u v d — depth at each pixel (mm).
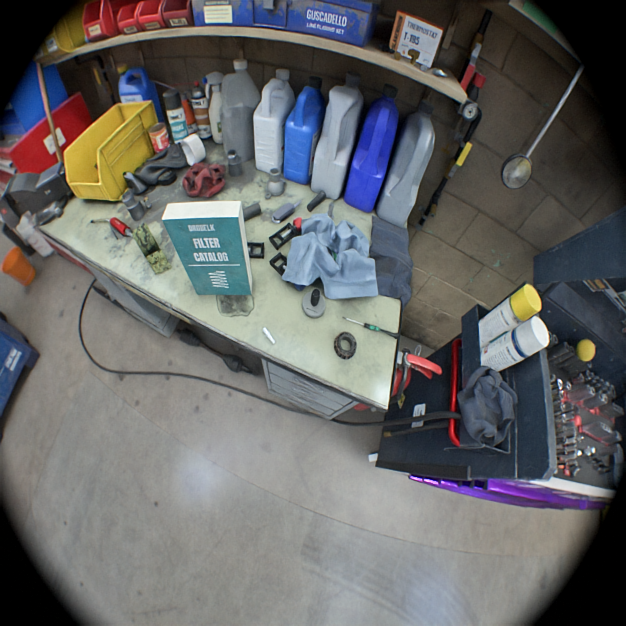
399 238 694
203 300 543
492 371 451
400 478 1231
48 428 1031
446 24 417
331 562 1008
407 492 1197
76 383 1199
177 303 531
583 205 524
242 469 1175
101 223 618
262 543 1020
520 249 792
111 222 596
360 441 1311
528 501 488
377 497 1177
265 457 1219
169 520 995
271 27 388
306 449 1263
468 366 526
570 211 571
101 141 654
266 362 751
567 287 477
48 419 1054
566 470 405
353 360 522
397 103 640
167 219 354
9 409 987
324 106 673
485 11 329
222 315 533
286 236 660
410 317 1459
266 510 1098
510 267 877
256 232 655
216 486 1116
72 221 612
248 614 844
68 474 957
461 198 781
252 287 575
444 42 451
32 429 993
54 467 946
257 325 533
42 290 1431
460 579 961
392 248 688
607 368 493
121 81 704
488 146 601
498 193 691
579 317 462
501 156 601
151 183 693
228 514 1063
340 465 1242
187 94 832
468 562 1006
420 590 944
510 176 293
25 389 1083
